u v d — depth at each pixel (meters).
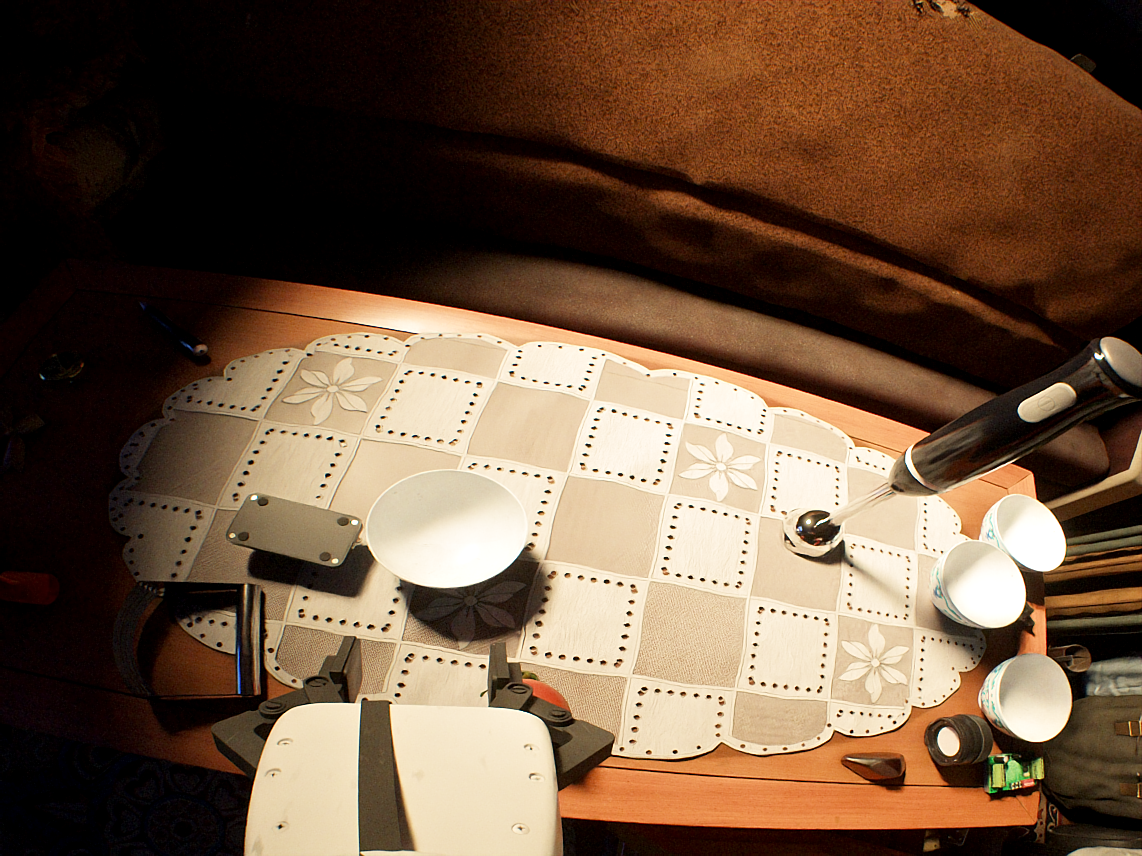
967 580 0.659
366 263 0.661
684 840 0.838
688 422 0.601
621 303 0.777
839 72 0.425
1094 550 1.035
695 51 0.408
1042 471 1.136
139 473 0.404
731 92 0.457
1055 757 1.216
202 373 0.444
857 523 0.643
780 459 0.630
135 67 0.392
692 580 0.556
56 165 0.346
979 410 0.361
